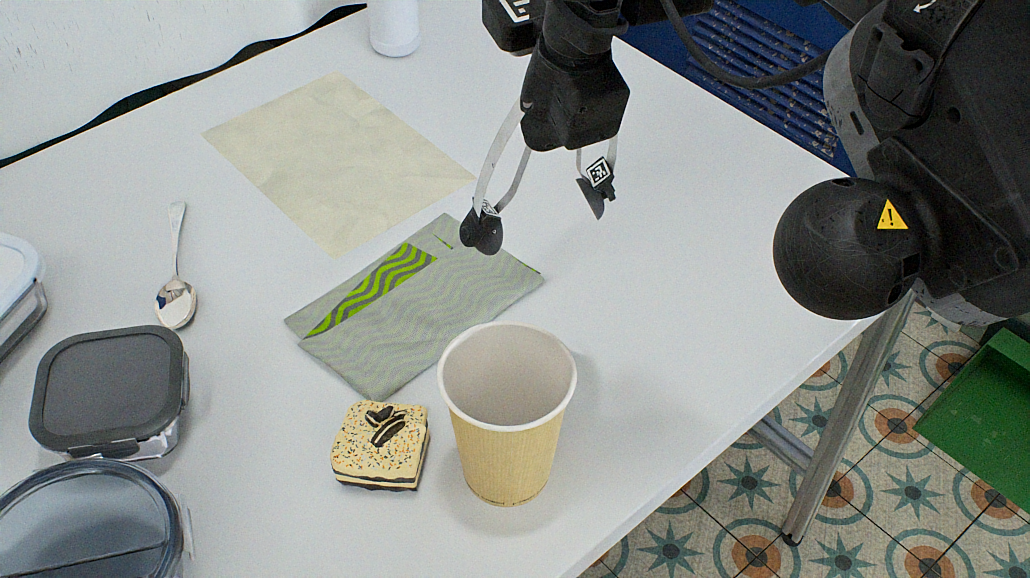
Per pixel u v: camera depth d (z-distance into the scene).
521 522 0.884
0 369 0.996
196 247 1.114
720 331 1.037
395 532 0.877
